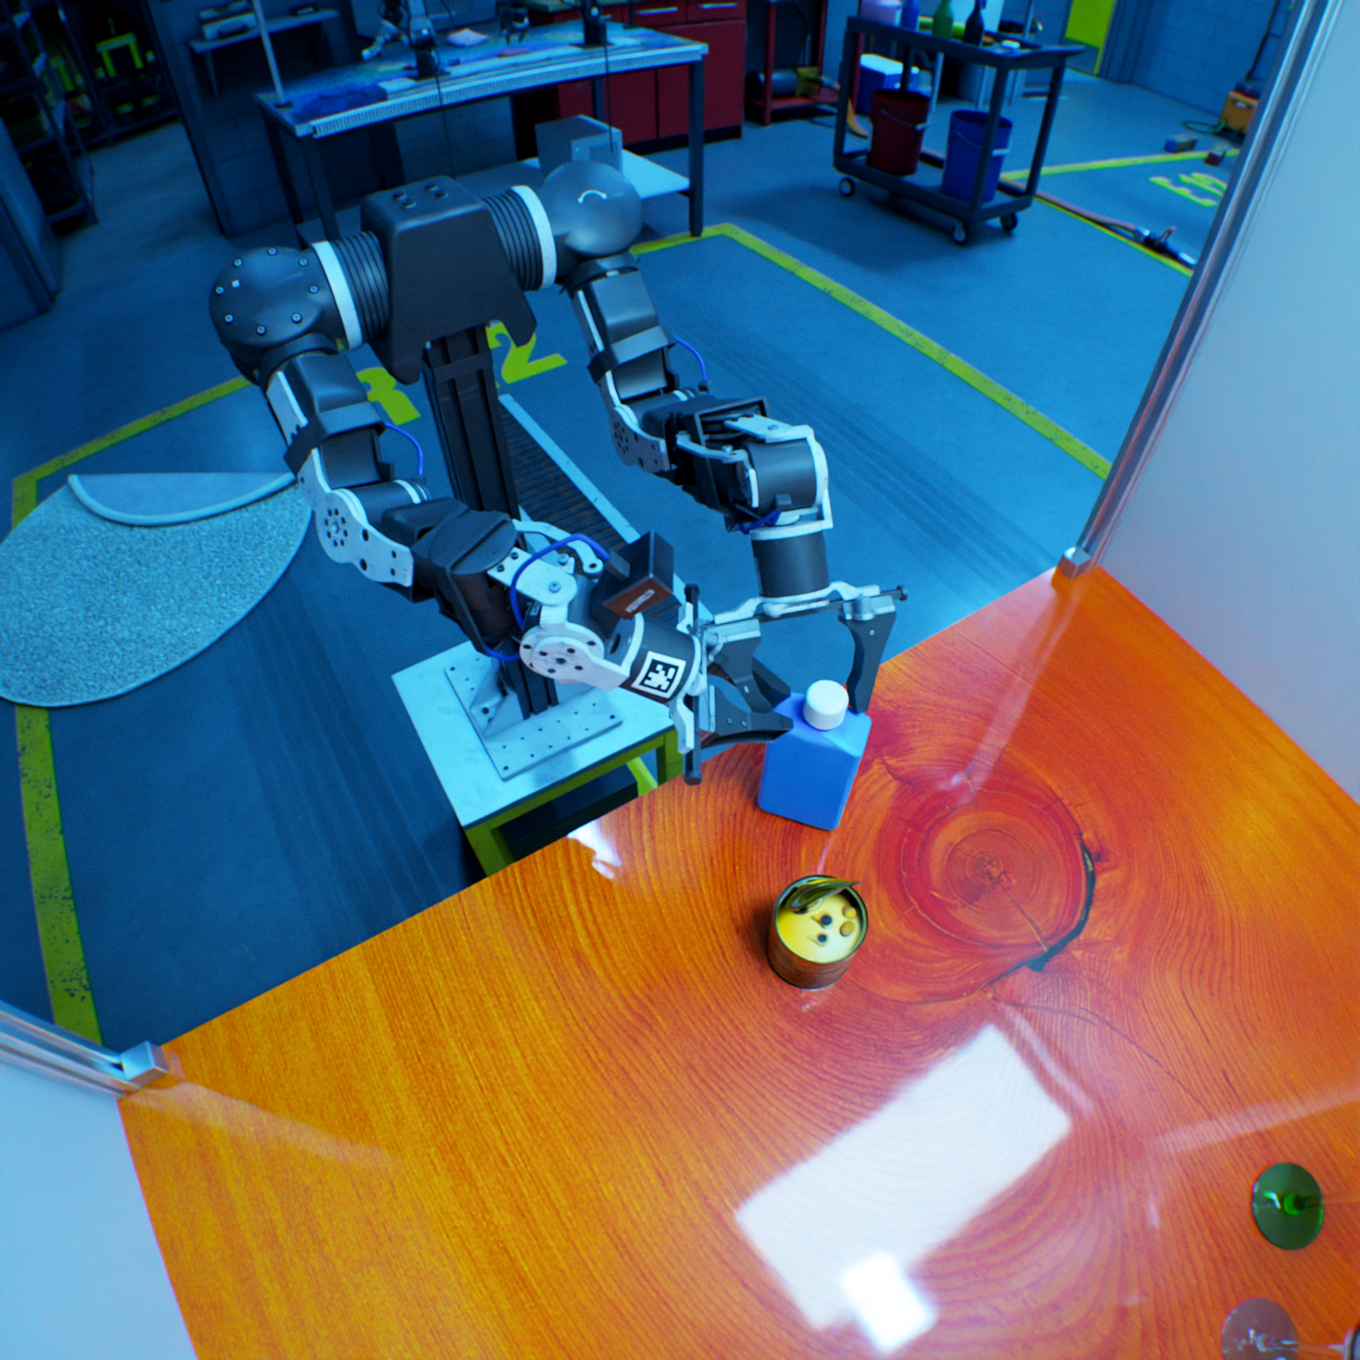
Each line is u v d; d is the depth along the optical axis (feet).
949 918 2.302
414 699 4.140
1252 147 1.756
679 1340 1.667
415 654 6.335
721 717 1.938
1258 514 2.405
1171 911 2.276
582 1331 1.681
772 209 11.628
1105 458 7.808
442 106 7.659
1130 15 17.983
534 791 3.818
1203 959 2.178
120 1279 1.516
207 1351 1.600
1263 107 1.667
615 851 2.454
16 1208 1.330
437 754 3.941
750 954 2.258
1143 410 2.536
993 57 8.597
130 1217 1.708
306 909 5.077
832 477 7.537
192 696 6.133
